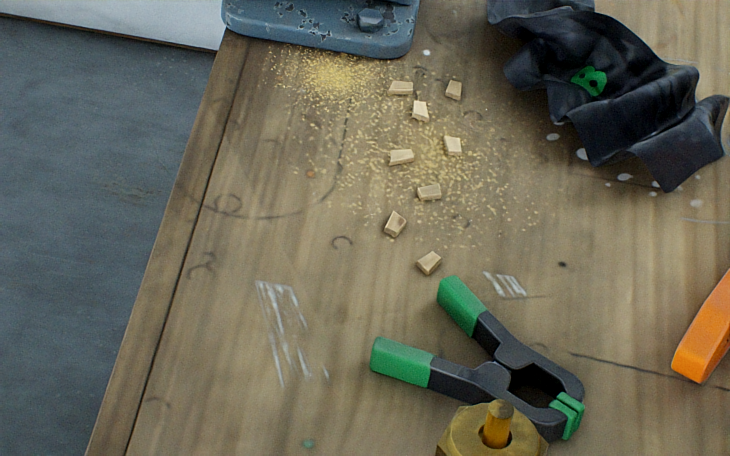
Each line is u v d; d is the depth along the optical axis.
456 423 0.738
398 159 1.061
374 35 1.134
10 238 2.240
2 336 2.113
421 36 1.164
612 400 0.940
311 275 0.982
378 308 0.969
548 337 0.970
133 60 2.545
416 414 0.915
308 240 1.003
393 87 1.113
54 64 2.514
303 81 1.112
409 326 0.962
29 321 2.137
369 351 0.944
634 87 1.130
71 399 2.054
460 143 1.080
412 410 0.916
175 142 2.421
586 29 1.123
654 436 0.925
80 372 2.087
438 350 0.951
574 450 0.910
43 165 2.351
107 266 2.225
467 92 1.125
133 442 0.877
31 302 2.161
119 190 2.334
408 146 1.077
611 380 0.951
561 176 1.075
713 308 0.944
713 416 0.941
